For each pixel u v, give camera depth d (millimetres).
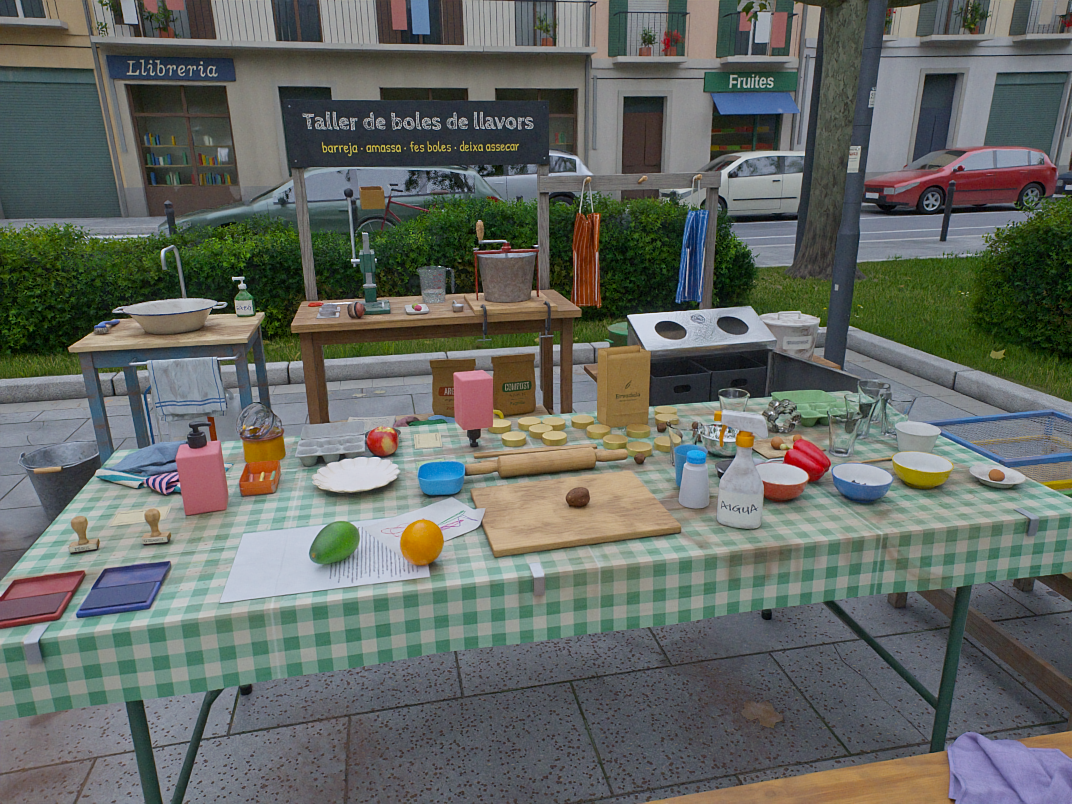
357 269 5542
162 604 1225
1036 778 1171
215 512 1536
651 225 5938
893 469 1694
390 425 3362
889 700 2032
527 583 1289
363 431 1889
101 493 1634
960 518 1469
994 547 1472
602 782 1777
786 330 3433
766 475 1609
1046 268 4784
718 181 3522
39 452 3151
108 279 5225
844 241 4685
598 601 1327
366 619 1246
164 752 1895
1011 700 2034
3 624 1172
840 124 7367
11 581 1303
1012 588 2539
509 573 1294
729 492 1420
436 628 1280
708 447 1772
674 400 2860
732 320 3079
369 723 1971
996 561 1482
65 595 1235
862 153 4527
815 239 7821
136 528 1477
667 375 3045
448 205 5812
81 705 1190
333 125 3127
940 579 1463
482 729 1943
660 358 3046
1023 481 1577
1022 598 2484
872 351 5285
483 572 1299
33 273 5142
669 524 1422
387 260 5602
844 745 1883
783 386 2933
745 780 1780
